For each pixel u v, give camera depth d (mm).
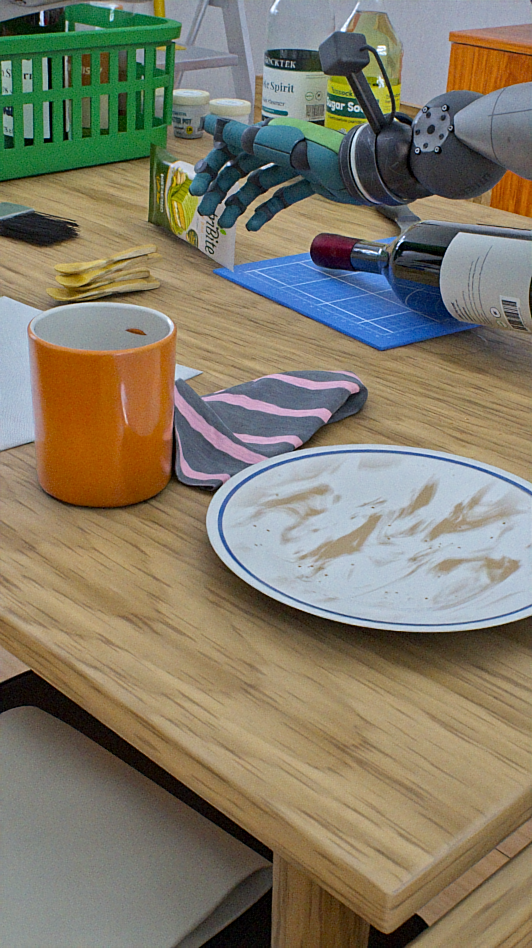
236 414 809
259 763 515
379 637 602
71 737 937
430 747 529
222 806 517
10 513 694
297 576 631
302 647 591
